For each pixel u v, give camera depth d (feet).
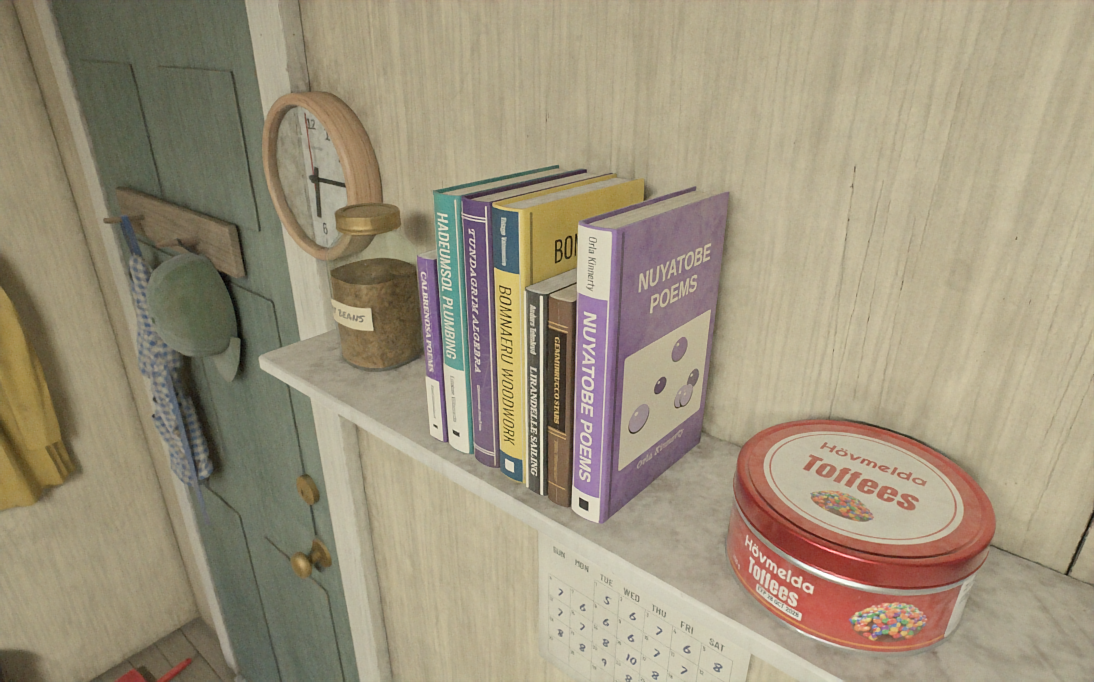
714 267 1.812
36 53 5.165
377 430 2.185
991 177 1.428
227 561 5.994
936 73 1.431
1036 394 1.506
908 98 1.480
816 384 1.847
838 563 1.296
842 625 1.352
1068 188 1.350
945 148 1.465
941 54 1.414
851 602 1.322
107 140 4.540
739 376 2.000
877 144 1.551
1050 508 1.564
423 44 2.404
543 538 2.883
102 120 4.479
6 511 6.062
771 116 1.689
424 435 2.112
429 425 2.165
